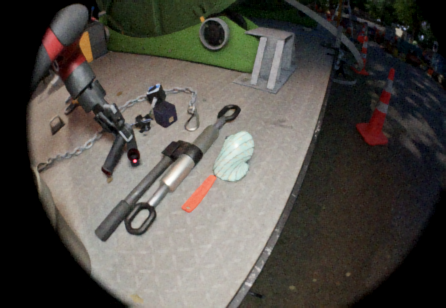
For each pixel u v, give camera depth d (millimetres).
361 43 7214
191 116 635
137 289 216
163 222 355
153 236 324
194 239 332
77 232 273
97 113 385
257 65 796
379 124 1917
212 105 711
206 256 304
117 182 419
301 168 475
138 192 379
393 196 1364
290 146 554
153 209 345
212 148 541
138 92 789
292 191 421
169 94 772
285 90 820
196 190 426
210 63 994
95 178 415
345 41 1497
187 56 1041
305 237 1189
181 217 370
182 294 231
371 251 986
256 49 832
